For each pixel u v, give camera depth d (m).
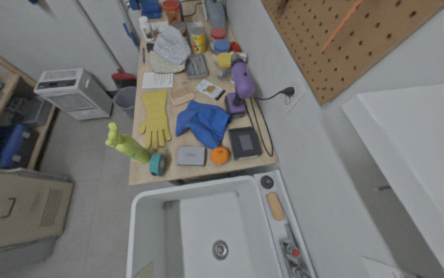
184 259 0.712
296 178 0.478
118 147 0.401
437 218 0.082
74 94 1.268
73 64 1.360
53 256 1.129
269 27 0.520
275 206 0.503
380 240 0.260
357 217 0.296
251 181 0.574
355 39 0.239
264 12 0.540
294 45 0.378
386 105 0.110
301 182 0.455
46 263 1.111
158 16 0.942
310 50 0.330
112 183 1.365
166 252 0.722
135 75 1.569
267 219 0.514
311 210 0.427
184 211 0.800
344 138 0.302
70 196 1.294
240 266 0.706
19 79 1.341
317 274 0.437
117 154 1.484
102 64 1.403
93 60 1.355
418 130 0.101
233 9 0.872
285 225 0.456
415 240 0.215
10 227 0.877
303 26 0.341
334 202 0.345
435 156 0.093
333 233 0.360
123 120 1.654
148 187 1.357
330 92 0.295
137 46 1.242
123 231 1.208
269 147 0.587
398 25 0.188
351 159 0.293
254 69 0.689
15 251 0.928
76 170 1.408
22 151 1.288
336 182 0.333
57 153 1.475
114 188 1.347
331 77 0.288
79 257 1.130
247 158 0.551
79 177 1.381
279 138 0.549
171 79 0.725
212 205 0.816
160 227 0.709
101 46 1.196
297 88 0.412
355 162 0.286
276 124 0.558
